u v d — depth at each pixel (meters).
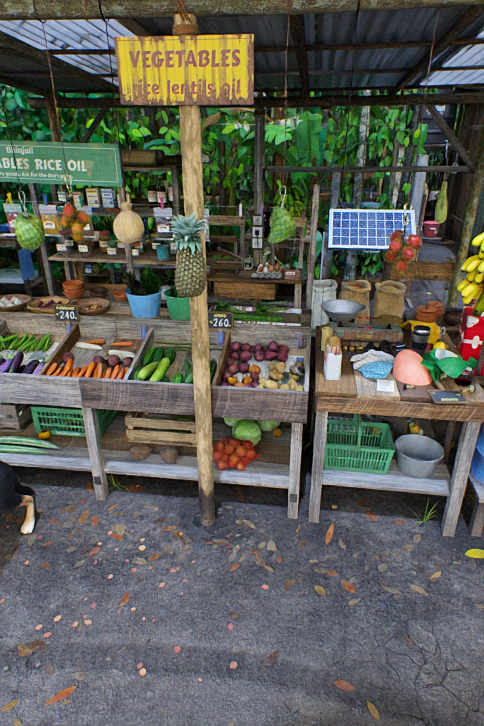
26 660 1.998
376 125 5.684
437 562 2.423
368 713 1.816
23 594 2.270
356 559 2.435
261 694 1.872
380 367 2.396
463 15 2.017
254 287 4.062
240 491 2.879
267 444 2.964
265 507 2.762
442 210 4.147
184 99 1.750
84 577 2.347
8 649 2.040
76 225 2.015
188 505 2.779
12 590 2.290
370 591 2.272
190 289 1.932
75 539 2.560
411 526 2.635
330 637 2.072
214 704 1.842
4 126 5.871
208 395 2.301
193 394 2.387
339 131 5.824
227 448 2.717
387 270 4.323
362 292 4.035
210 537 2.560
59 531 2.611
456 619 2.151
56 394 2.501
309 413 3.661
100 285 4.661
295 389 2.377
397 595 2.252
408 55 2.977
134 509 2.753
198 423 2.360
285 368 2.512
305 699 1.857
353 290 4.033
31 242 2.063
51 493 2.879
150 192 4.108
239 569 2.381
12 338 2.849
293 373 2.488
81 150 2.779
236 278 4.059
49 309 2.948
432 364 2.334
